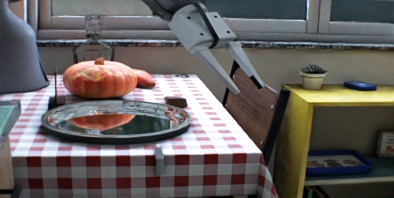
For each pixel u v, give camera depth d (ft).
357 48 6.020
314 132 6.319
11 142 3.224
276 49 5.996
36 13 5.623
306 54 6.068
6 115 2.463
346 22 6.184
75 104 4.016
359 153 6.169
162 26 5.983
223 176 3.222
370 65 6.234
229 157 3.188
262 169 3.222
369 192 6.712
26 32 4.625
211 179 3.215
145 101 4.149
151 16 5.950
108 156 3.073
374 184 6.686
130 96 4.580
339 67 6.180
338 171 5.738
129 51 5.749
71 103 4.267
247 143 3.385
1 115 2.459
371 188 6.698
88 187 3.092
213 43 3.124
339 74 6.206
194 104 4.369
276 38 6.093
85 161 3.053
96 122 3.729
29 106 4.124
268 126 3.942
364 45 6.027
